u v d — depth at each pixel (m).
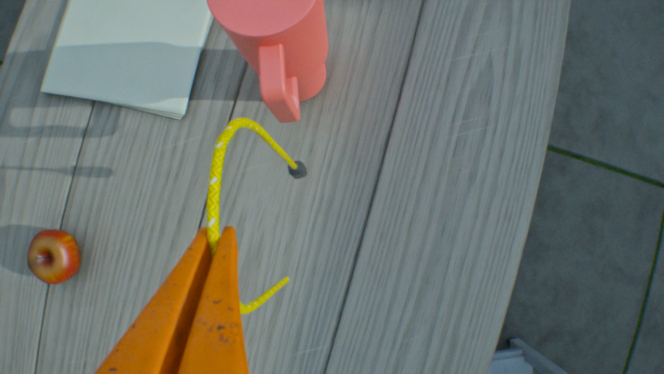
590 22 1.333
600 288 1.285
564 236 1.299
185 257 0.154
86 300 0.553
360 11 0.563
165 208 0.556
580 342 1.278
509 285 0.535
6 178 0.567
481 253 0.539
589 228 1.298
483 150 0.546
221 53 0.566
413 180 0.547
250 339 0.543
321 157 0.553
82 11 0.567
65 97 0.571
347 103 0.556
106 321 0.550
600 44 1.328
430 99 0.552
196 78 0.565
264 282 0.547
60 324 0.552
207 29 0.562
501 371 1.136
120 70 0.559
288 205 0.551
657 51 1.320
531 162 0.543
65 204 0.564
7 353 0.553
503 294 0.535
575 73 1.325
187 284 0.142
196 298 0.149
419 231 0.543
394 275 0.541
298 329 0.542
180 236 0.553
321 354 0.539
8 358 0.552
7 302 0.557
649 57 1.320
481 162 0.545
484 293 0.536
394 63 0.557
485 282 0.537
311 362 0.539
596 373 1.269
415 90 0.553
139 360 0.113
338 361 0.537
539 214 1.306
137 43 0.560
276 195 0.552
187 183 0.557
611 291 1.283
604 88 1.319
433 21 0.558
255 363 0.541
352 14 0.563
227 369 0.112
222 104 0.561
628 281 1.283
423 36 0.557
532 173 0.542
